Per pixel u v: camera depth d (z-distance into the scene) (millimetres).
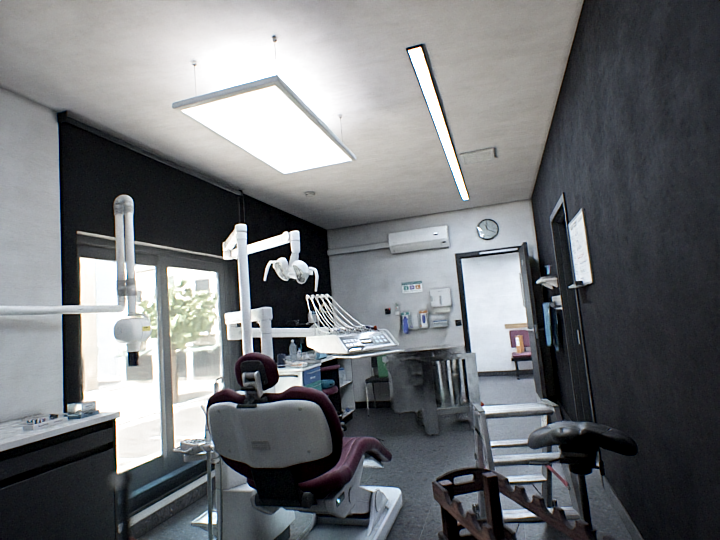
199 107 2276
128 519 453
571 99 2729
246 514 2441
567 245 4161
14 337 2405
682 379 1494
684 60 1215
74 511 2061
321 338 3229
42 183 2653
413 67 2617
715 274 1181
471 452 4184
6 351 2360
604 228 2290
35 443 1961
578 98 2536
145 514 3095
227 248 3520
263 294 4957
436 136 3697
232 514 2467
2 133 2469
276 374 1953
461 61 2619
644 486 2130
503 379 8212
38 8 1937
